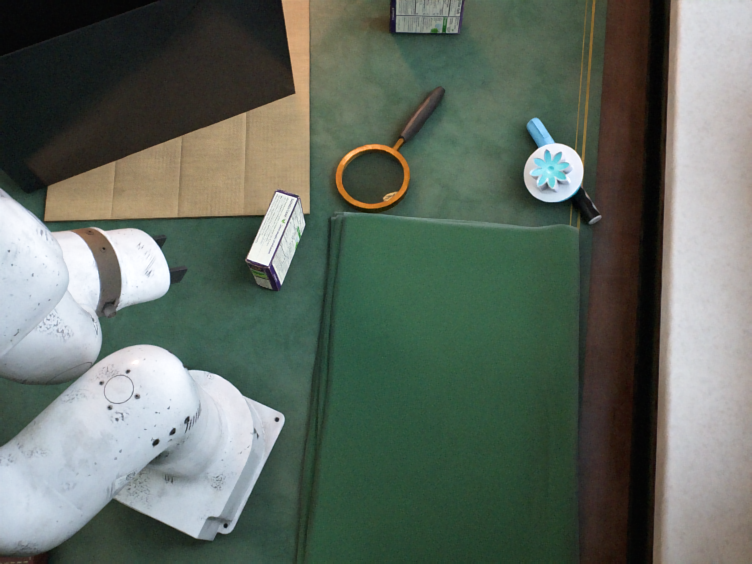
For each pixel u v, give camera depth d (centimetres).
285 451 83.0
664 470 71.9
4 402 84.7
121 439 56.1
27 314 41.3
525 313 87.2
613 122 95.8
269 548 79.9
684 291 77.2
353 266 88.8
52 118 82.1
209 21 78.8
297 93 96.5
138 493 74.3
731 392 74.0
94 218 91.1
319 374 85.3
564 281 86.9
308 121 95.2
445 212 91.8
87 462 55.3
